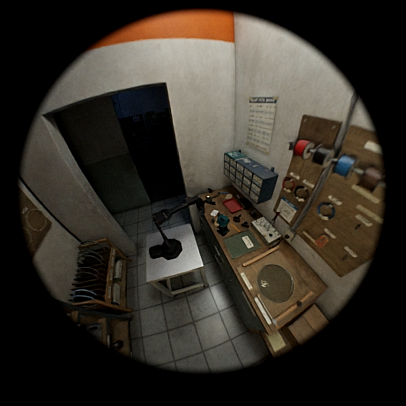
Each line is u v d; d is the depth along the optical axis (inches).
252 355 32.70
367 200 15.14
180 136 45.23
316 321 23.42
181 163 51.64
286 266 31.64
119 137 76.06
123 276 58.50
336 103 16.19
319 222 25.59
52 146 30.16
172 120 41.15
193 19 24.33
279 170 35.30
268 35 20.94
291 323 25.40
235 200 55.87
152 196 123.89
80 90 25.97
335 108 16.71
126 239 67.72
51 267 33.04
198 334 41.28
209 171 58.76
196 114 42.52
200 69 34.12
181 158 50.39
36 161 29.68
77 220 47.83
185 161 51.75
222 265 48.78
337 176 19.71
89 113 61.03
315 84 18.09
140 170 177.70
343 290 20.67
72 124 59.91
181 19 23.63
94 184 86.20
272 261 33.57
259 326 25.72
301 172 27.62
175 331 42.43
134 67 28.16
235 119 47.80
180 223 93.70
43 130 26.56
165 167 176.77
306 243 31.20
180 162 51.29
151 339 39.43
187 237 46.54
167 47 27.63
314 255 28.93
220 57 33.30
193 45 29.15
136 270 66.22
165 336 40.70
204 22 25.52
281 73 23.50
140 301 52.72
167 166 178.88
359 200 16.49
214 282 59.45
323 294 26.33
